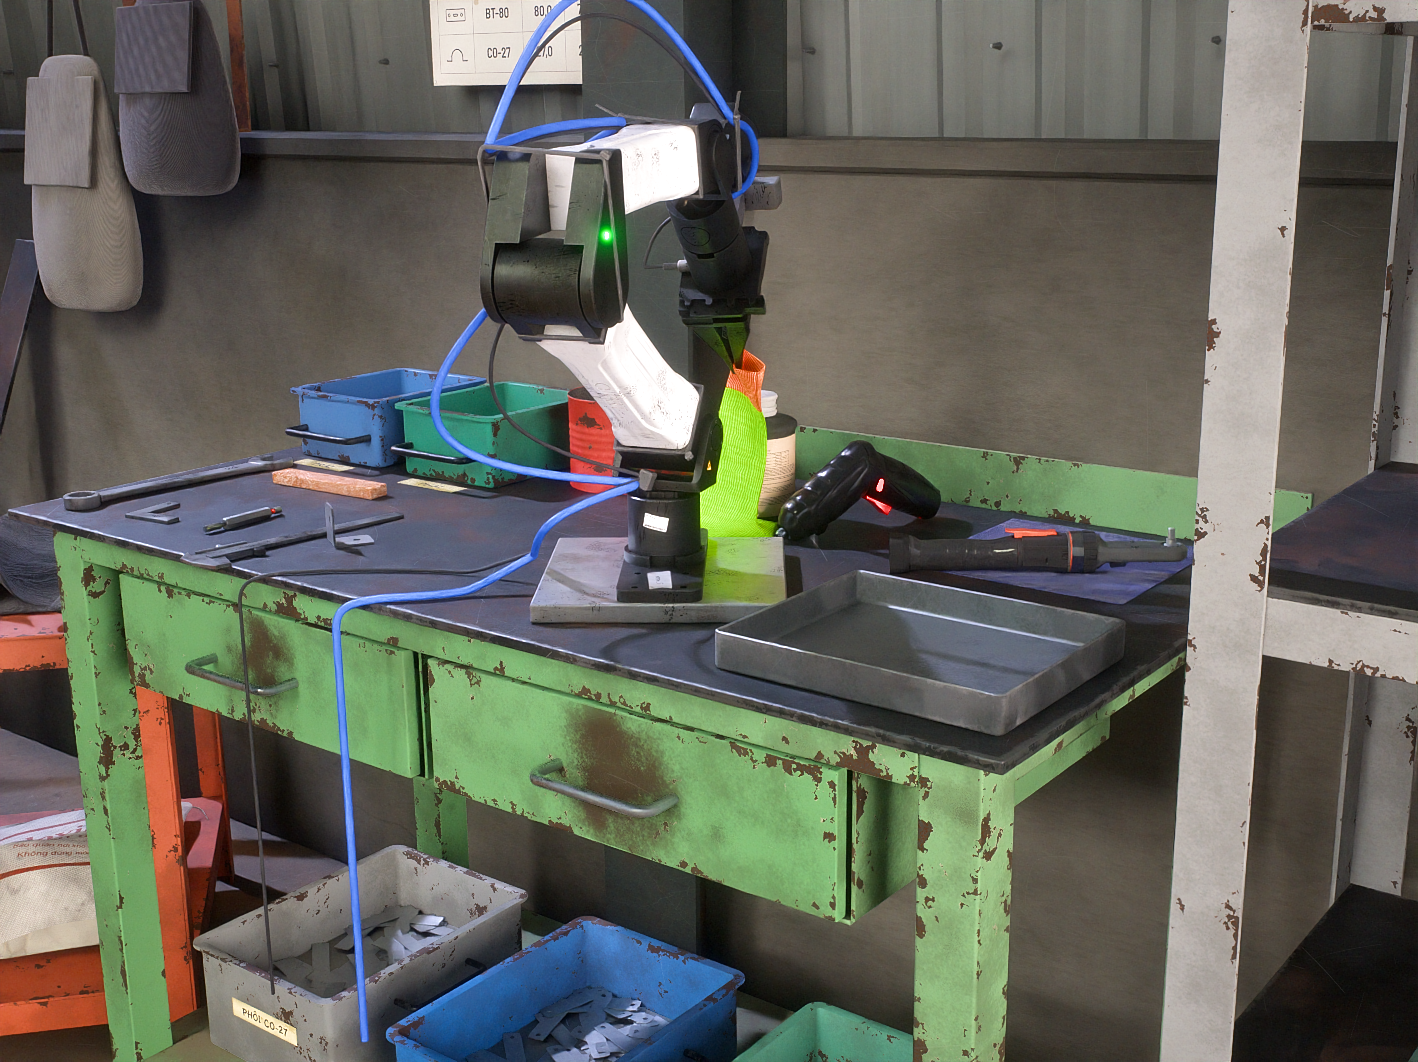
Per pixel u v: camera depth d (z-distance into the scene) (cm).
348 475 189.2
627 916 218.8
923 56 195.9
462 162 224.8
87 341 287.2
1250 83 103.1
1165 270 168.5
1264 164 103.6
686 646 130.1
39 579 209.1
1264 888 175.9
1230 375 107.7
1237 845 114.2
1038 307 177.8
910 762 115.3
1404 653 105.2
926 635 130.8
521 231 119.0
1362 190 155.4
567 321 119.4
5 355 288.2
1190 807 115.8
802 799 121.8
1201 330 167.5
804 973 217.5
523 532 164.0
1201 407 169.2
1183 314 168.3
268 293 255.0
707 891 225.0
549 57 222.5
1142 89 180.8
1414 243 140.4
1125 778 183.1
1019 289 178.7
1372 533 122.0
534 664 136.1
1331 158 156.1
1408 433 143.9
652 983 189.2
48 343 294.6
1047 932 193.5
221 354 265.2
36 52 300.4
